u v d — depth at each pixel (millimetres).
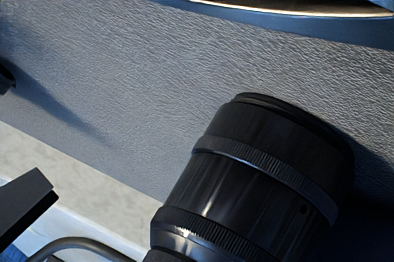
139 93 323
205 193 253
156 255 256
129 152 404
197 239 248
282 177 251
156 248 259
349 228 287
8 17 322
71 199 504
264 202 250
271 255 249
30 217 161
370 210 288
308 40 219
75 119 402
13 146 519
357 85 227
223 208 250
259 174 252
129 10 260
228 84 272
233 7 198
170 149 366
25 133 521
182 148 356
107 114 368
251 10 195
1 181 525
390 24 174
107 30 283
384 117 235
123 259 525
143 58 289
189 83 288
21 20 318
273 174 251
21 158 516
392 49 182
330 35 188
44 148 516
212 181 254
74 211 502
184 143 349
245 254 246
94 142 421
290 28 194
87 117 388
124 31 277
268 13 192
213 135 263
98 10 272
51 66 349
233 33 238
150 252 260
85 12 279
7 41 349
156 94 314
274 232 250
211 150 260
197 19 242
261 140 255
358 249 283
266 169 252
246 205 249
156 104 324
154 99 320
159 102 320
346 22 181
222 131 262
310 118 259
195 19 242
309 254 260
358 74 221
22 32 330
